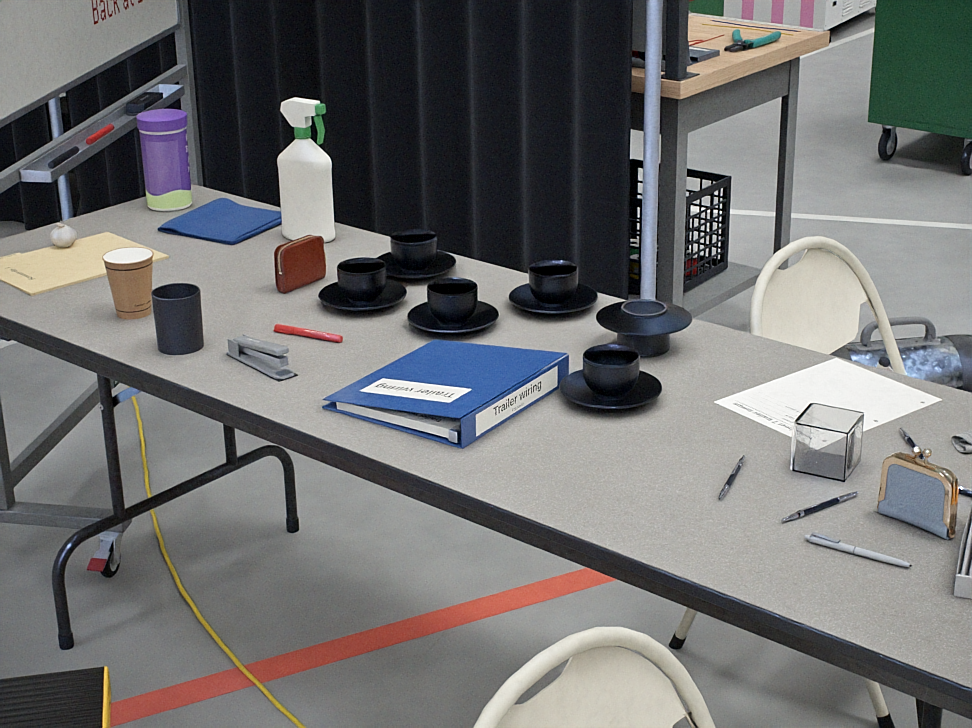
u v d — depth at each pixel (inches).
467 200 174.30
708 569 81.68
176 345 108.34
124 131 152.17
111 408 126.77
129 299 114.06
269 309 116.21
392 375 102.75
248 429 102.70
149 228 133.77
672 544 84.08
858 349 156.86
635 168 188.03
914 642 75.29
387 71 173.41
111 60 155.59
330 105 179.48
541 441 95.58
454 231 175.70
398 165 177.44
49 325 114.00
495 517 88.40
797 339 120.51
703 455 93.54
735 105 171.35
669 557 82.85
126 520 130.79
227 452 138.03
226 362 107.34
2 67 134.89
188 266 124.98
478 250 172.29
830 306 124.33
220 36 189.88
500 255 172.12
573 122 162.01
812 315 122.72
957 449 93.62
